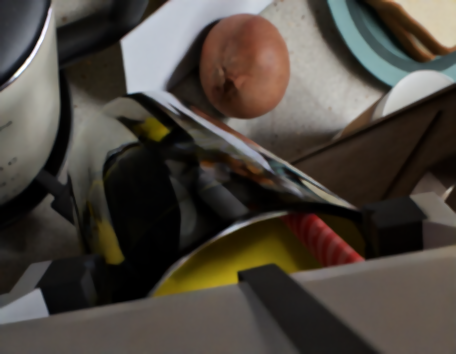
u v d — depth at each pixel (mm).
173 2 408
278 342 65
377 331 63
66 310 119
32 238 460
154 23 409
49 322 80
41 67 281
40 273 123
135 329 74
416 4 538
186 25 442
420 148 263
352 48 539
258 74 450
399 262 77
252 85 453
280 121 533
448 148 236
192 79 502
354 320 66
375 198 264
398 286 71
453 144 235
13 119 293
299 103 540
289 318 55
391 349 60
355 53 540
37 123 334
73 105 447
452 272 71
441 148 241
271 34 450
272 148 531
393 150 282
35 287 117
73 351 72
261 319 70
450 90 273
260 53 445
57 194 427
